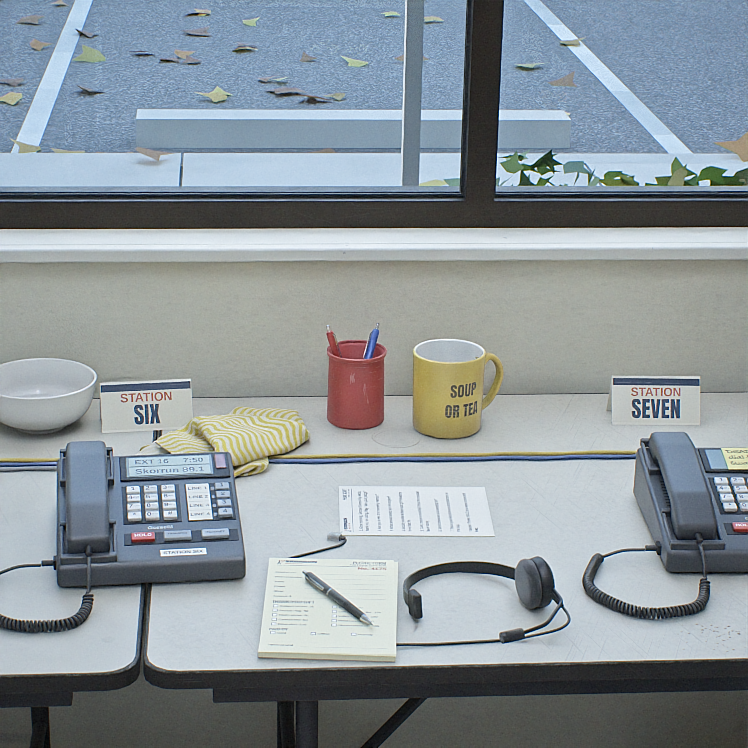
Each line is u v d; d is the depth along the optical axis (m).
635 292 2.604
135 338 2.569
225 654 1.896
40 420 2.388
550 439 2.451
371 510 2.228
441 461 2.373
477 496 2.272
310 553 2.113
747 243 2.584
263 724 2.800
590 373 2.642
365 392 2.450
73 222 2.581
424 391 2.430
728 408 2.569
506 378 2.634
